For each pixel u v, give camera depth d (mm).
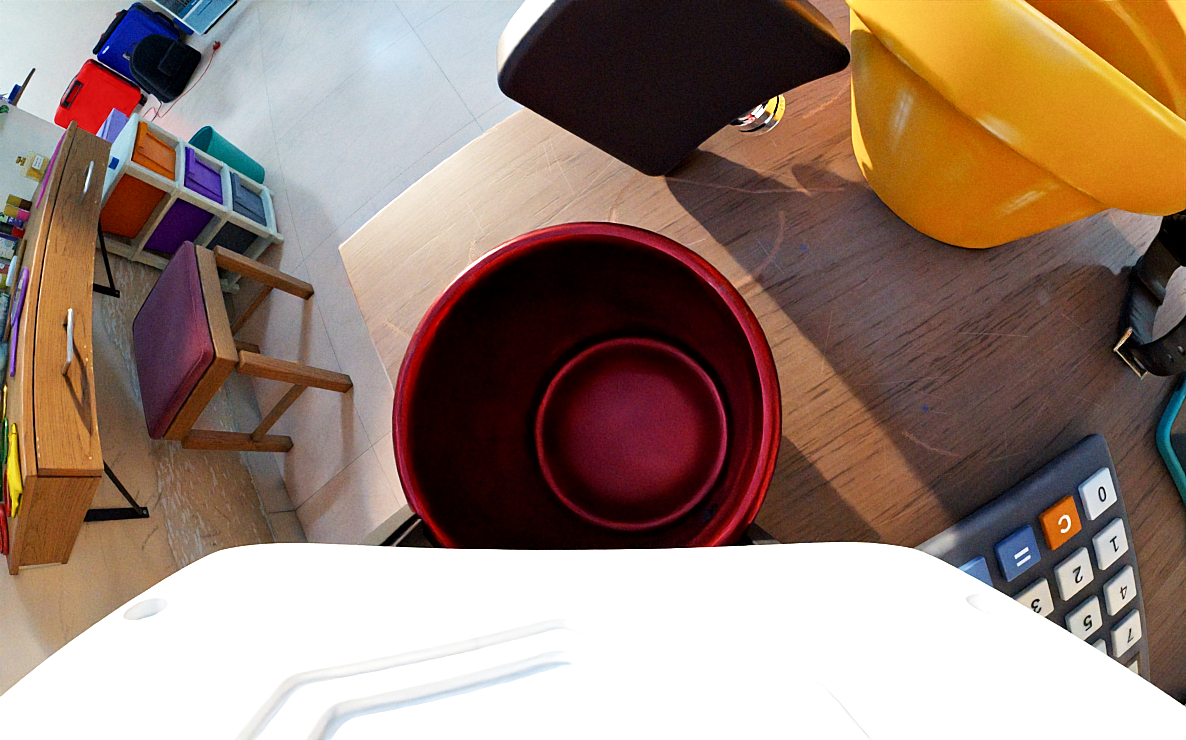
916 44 73
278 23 1324
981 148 93
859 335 171
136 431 700
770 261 177
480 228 198
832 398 172
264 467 1052
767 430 97
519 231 195
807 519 171
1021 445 158
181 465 798
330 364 1087
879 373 169
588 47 115
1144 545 142
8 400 293
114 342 696
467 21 1103
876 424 168
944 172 116
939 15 61
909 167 130
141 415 728
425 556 50
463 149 203
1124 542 130
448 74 1093
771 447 96
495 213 197
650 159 171
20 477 256
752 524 108
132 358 743
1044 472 145
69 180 373
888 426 168
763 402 97
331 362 1087
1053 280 157
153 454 729
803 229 176
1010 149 84
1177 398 135
